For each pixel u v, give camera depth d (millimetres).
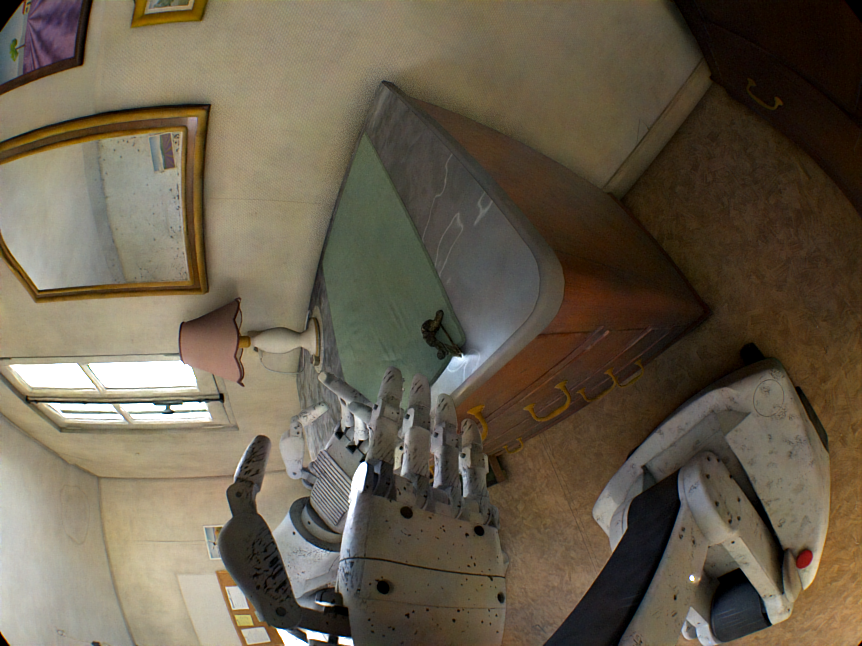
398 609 77
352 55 359
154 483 1674
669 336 608
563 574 1031
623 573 250
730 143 491
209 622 1200
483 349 231
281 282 738
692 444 478
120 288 478
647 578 204
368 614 73
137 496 1510
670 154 680
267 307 790
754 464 304
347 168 529
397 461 236
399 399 174
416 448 155
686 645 434
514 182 320
